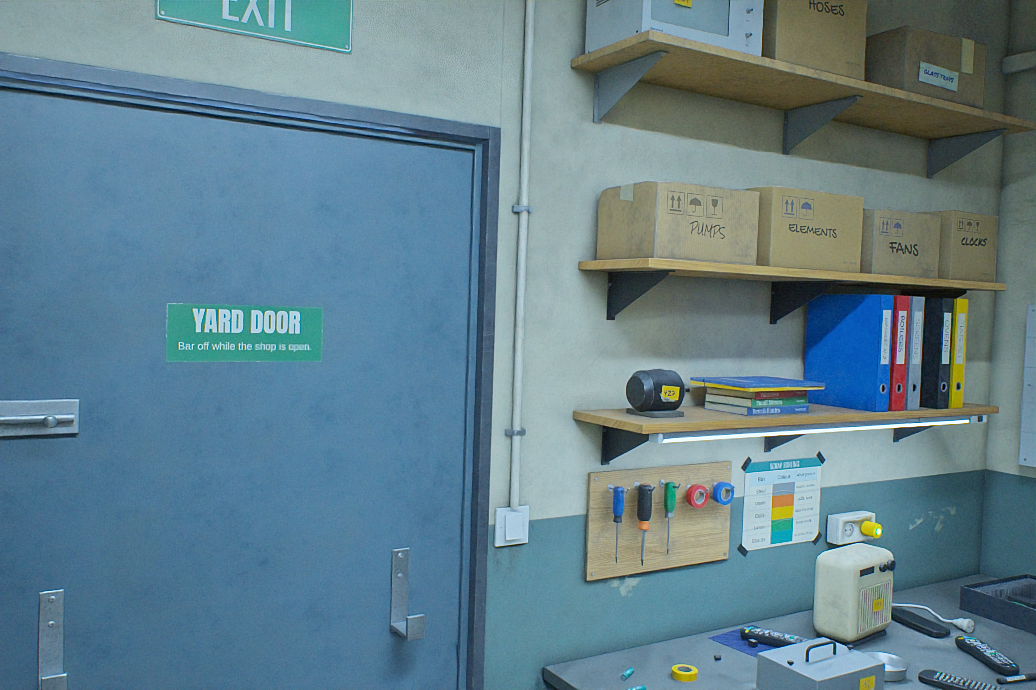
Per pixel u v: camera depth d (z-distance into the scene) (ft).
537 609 6.867
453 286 6.483
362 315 6.136
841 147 8.369
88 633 5.347
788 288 7.860
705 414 6.958
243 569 5.804
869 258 7.475
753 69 6.645
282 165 5.801
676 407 6.792
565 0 6.716
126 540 5.429
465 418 6.568
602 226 6.814
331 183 5.975
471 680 6.592
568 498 6.964
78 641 5.321
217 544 5.710
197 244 5.554
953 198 9.290
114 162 5.289
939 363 7.954
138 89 5.214
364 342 6.153
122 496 5.405
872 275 7.387
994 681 6.904
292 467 5.937
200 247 5.564
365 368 6.166
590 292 6.972
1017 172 9.554
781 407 7.151
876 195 8.660
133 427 5.417
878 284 7.878
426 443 6.436
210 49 5.425
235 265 5.679
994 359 9.755
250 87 5.559
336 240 6.013
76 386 5.245
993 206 9.660
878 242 7.477
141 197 5.374
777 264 6.881
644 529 7.130
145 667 5.523
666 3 6.192
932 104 7.573
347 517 6.154
